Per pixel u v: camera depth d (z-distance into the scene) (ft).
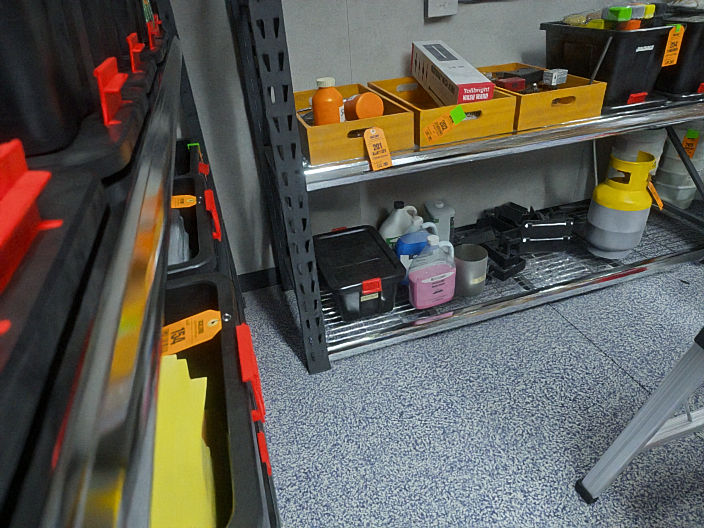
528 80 5.339
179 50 4.226
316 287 4.965
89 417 0.544
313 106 4.349
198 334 1.851
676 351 5.481
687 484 4.110
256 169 6.223
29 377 0.526
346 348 5.553
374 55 5.938
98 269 0.802
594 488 3.917
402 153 4.530
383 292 5.716
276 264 7.059
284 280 6.975
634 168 5.961
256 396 1.584
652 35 4.840
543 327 5.997
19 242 0.699
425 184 7.144
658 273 6.826
